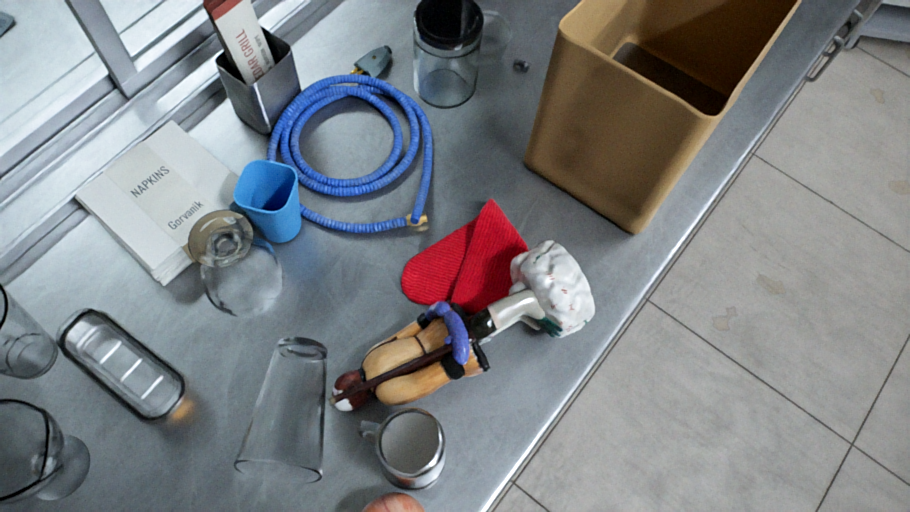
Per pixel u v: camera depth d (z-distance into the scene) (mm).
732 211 1923
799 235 1899
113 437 737
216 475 725
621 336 1757
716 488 1609
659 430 1661
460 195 877
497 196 879
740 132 935
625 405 1683
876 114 2085
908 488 1624
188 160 832
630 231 854
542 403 770
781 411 1691
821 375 1733
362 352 787
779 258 1867
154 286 811
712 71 945
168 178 820
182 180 820
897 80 2144
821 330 1784
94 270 816
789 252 1876
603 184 820
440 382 690
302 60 958
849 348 1766
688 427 1666
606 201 843
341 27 985
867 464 1644
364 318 804
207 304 804
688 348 1750
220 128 906
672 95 645
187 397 758
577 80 711
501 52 977
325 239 844
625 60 979
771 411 1690
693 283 1827
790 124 2056
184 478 723
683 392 1702
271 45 869
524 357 791
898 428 1684
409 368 702
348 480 728
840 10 1036
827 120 2068
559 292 716
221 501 715
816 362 1747
